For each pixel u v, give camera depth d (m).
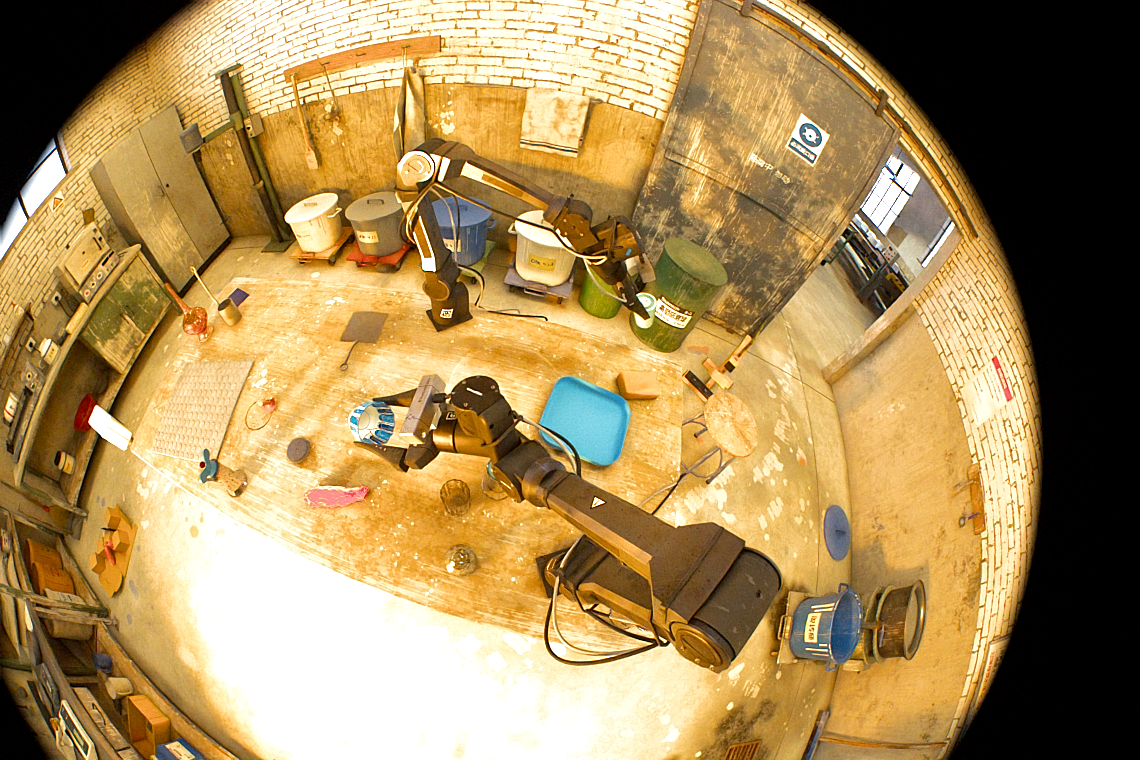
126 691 0.668
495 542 0.611
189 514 1.354
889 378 1.273
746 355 1.965
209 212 1.781
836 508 1.550
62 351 0.775
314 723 1.060
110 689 0.582
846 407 1.782
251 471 0.627
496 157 1.491
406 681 1.192
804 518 1.537
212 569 1.269
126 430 0.743
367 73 0.962
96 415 0.642
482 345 0.770
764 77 0.445
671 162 1.173
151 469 1.416
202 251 1.943
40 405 0.634
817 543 1.478
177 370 0.718
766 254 1.385
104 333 1.144
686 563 0.218
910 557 0.874
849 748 0.619
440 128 1.345
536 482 0.358
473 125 1.306
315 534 0.593
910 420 1.052
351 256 1.908
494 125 1.289
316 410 0.688
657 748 1.082
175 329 1.838
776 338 2.093
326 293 0.824
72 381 1.120
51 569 0.691
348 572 0.572
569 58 0.813
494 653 1.263
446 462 0.662
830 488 1.625
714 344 1.964
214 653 1.106
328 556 0.580
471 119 1.270
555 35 0.693
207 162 1.378
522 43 0.771
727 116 0.777
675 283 1.442
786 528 1.511
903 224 2.285
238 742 0.929
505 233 2.016
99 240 0.770
